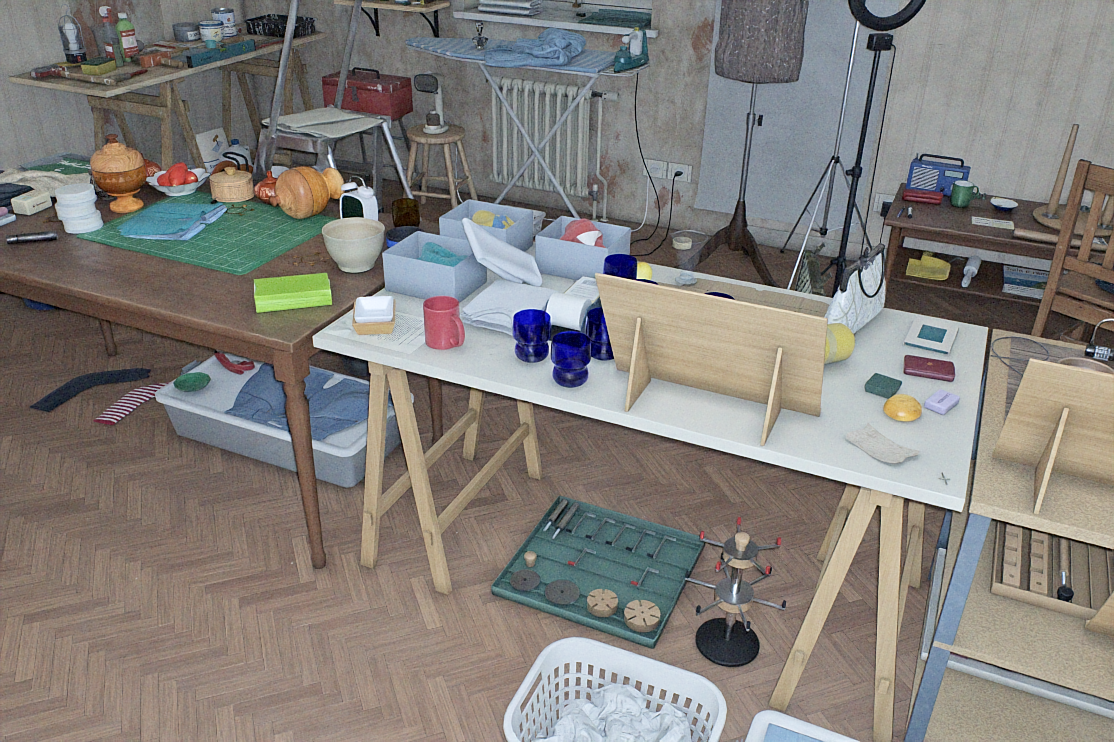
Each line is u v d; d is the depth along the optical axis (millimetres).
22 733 2128
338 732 2144
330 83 4919
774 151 4451
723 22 3854
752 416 1924
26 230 2727
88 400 3349
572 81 4744
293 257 2580
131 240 2668
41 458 3042
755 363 1854
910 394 2009
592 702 2123
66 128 4499
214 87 5296
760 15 3702
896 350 2179
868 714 2211
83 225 2701
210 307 2315
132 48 4406
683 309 1797
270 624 2429
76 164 3199
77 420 3237
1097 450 1670
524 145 4863
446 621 2448
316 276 2386
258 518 2797
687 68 4475
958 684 2152
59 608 2466
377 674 2292
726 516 2840
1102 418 1595
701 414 1927
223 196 2933
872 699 2250
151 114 4338
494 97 4813
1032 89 3921
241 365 3215
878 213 4409
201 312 2291
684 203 4788
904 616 2490
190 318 2267
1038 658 1824
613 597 2485
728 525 2804
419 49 4499
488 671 2305
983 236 3716
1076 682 1774
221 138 5174
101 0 4520
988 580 2012
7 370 3522
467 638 2398
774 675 2309
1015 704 2105
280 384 3137
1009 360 2143
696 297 1751
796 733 1872
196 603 2490
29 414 3265
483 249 2290
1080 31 3761
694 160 4664
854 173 3437
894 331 2262
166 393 3100
